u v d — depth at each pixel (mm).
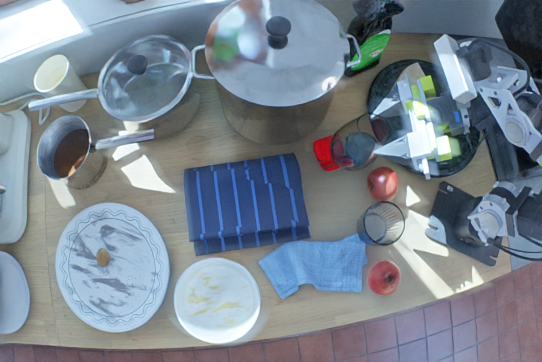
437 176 690
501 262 657
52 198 691
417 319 1459
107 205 659
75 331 615
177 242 671
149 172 708
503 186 530
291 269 645
